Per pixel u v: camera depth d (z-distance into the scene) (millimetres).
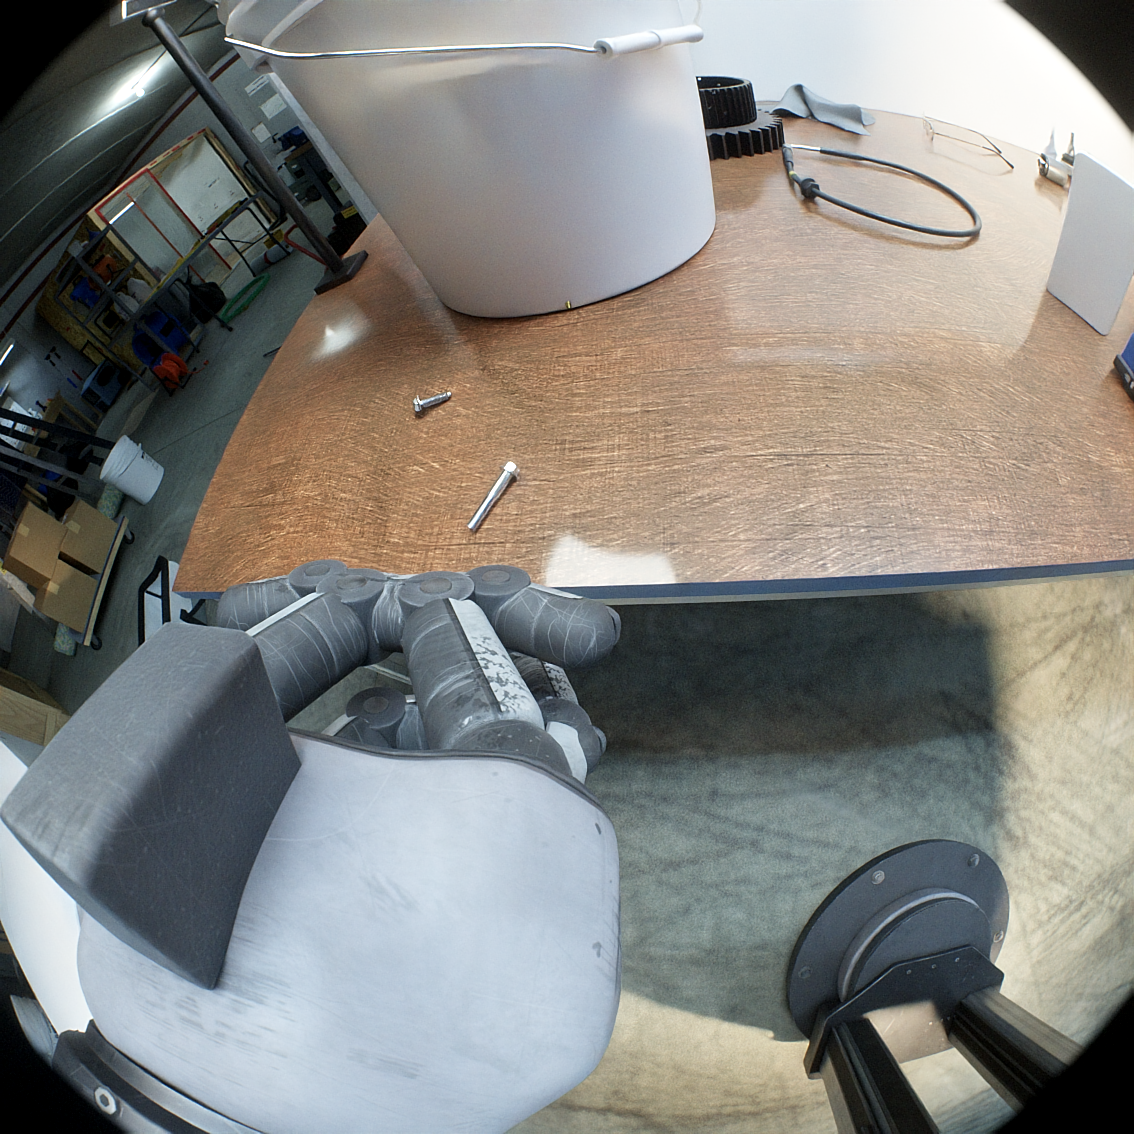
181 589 332
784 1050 493
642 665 939
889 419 204
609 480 239
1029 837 499
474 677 76
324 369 388
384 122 172
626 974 676
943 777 645
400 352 353
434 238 263
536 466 257
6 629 3018
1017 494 164
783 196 316
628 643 966
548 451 258
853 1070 266
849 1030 373
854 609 843
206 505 369
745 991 593
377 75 139
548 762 57
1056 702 584
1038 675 627
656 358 265
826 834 689
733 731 830
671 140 209
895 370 214
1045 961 319
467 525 247
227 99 2838
